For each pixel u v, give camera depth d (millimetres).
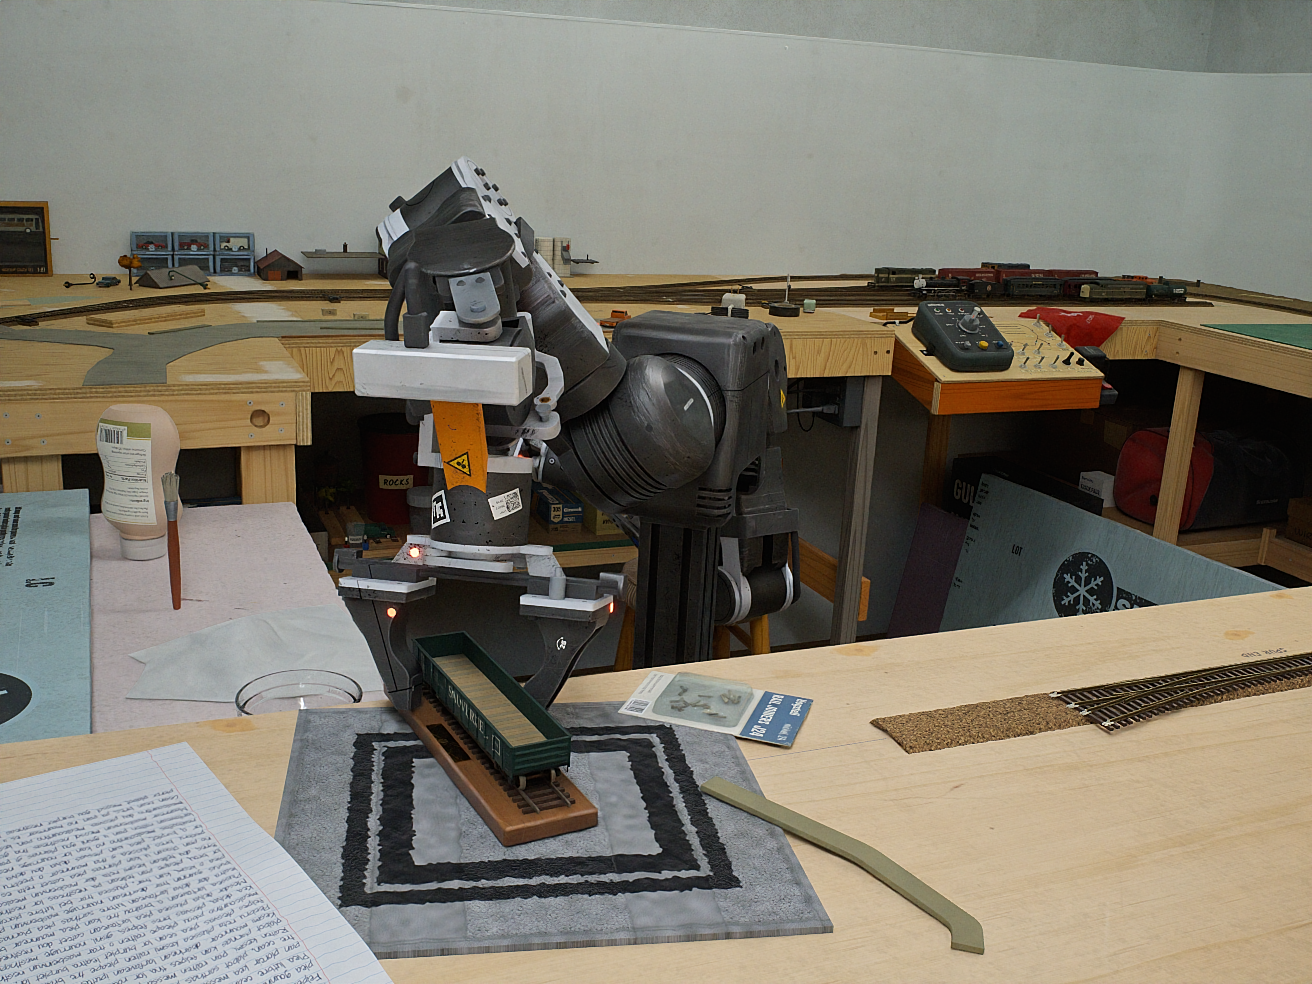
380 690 1212
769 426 1259
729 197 3193
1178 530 3003
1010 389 2487
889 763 768
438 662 793
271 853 633
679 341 1092
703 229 3190
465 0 2845
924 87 3316
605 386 960
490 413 728
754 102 3149
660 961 575
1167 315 2937
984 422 3711
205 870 622
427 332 671
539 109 2953
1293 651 973
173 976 545
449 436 707
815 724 814
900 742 788
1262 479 3038
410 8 2785
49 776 699
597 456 979
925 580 3475
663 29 3012
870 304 2785
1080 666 926
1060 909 629
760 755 770
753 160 3190
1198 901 640
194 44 2642
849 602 2644
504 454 1494
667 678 859
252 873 617
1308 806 740
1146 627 1008
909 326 2589
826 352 2440
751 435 1144
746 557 1273
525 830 652
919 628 3477
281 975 547
